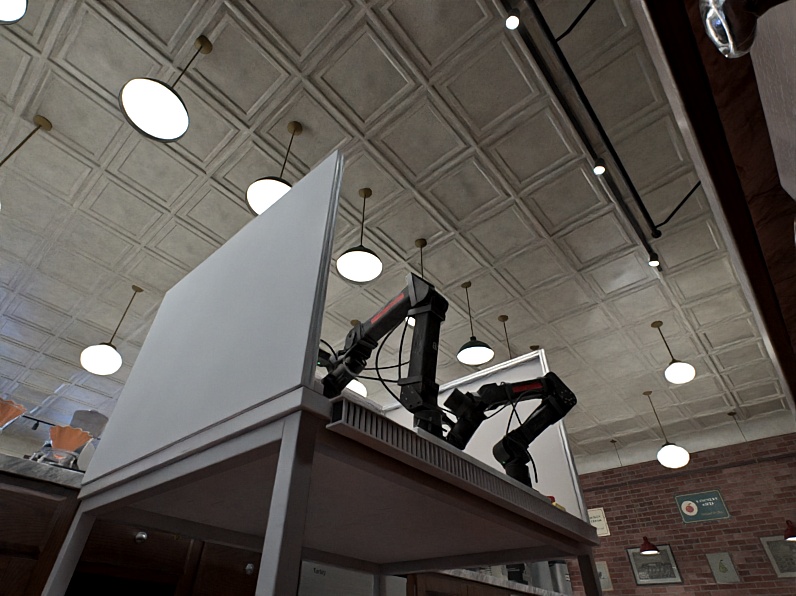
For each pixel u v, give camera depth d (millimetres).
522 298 4660
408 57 2830
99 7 2663
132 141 3373
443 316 1076
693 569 6511
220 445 715
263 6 2649
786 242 415
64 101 3145
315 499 965
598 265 4269
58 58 2910
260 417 656
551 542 1074
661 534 6970
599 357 5541
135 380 1167
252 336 806
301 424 602
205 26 2727
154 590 1370
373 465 683
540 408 1328
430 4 2609
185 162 3489
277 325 759
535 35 2716
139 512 1076
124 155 3467
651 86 2935
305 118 3188
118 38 2814
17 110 3193
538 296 4660
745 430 6854
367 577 1779
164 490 826
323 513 1058
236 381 757
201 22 2710
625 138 3233
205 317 1040
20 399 6966
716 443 7052
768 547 6087
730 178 359
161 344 1172
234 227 4027
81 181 3674
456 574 2176
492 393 1240
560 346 5358
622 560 7148
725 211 386
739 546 6299
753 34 171
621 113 3085
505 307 4817
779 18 199
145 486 830
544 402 1252
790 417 6542
